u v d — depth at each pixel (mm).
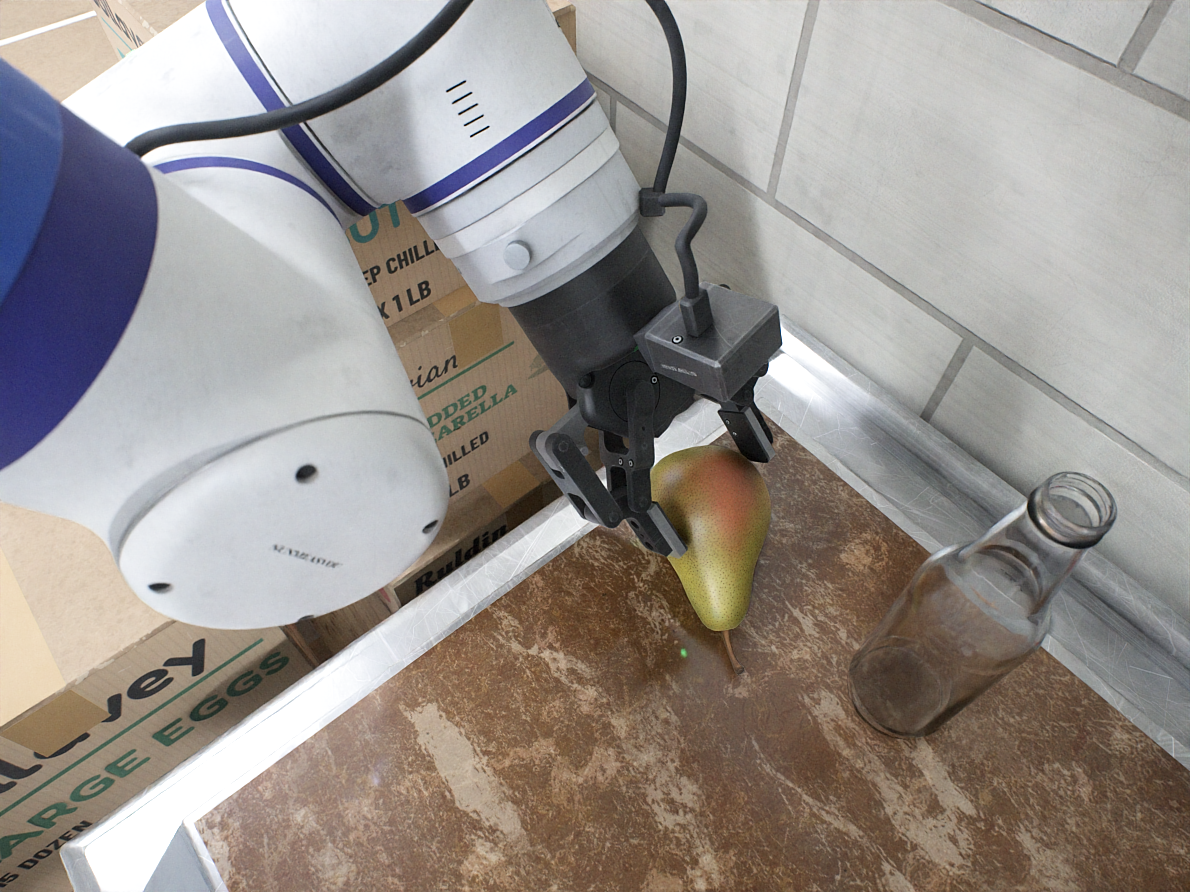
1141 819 416
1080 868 403
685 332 339
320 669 561
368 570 271
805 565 496
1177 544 553
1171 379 494
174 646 608
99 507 208
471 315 657
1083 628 582
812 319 721
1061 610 590
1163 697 554
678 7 645
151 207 195
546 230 337
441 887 394
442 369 678
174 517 213
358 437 227
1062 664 462
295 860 400
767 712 445
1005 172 506
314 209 299
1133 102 429
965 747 435
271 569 246
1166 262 460
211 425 207
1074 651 572
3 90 168
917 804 419
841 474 536
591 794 419
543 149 327
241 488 214
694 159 729
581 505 420
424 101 312
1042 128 474
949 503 641
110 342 183
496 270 350
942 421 663
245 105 300
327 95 250
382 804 415
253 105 301
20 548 620
